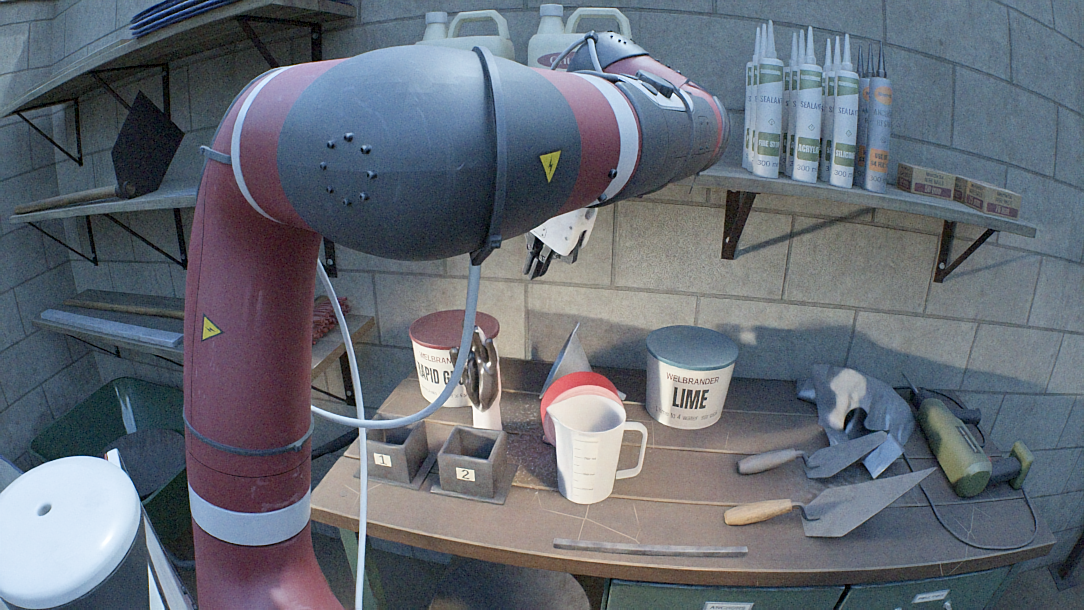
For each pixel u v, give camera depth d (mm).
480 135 213
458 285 1349
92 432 1548
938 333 1103
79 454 1465
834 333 1177
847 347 1181
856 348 1175
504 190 221
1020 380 1069
